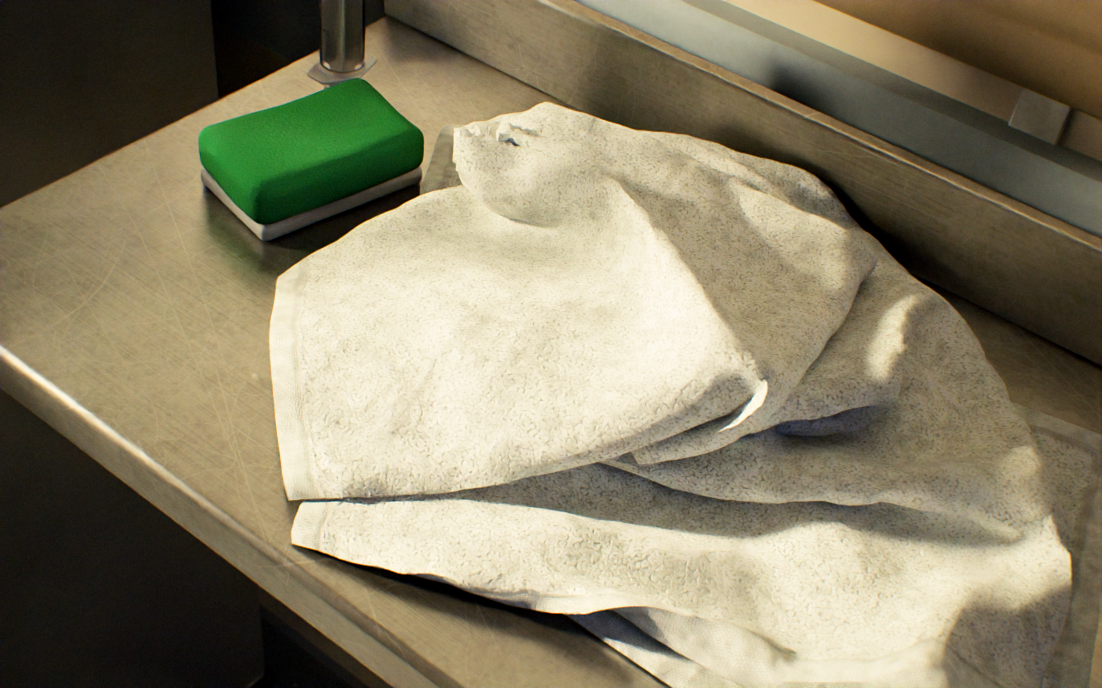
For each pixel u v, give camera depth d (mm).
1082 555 447
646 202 499
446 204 531
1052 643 411
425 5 655
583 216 491
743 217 506
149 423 453
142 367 473
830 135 547
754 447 444
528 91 638
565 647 402
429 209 526
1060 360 527
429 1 652
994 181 559
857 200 555
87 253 516
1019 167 549
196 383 469
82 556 903
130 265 513
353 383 452
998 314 542
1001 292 535
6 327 481
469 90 633
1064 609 420
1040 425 493
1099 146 545
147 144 574
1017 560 434
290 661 1356
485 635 402
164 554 983
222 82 908
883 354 460
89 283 503
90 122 715
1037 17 526
